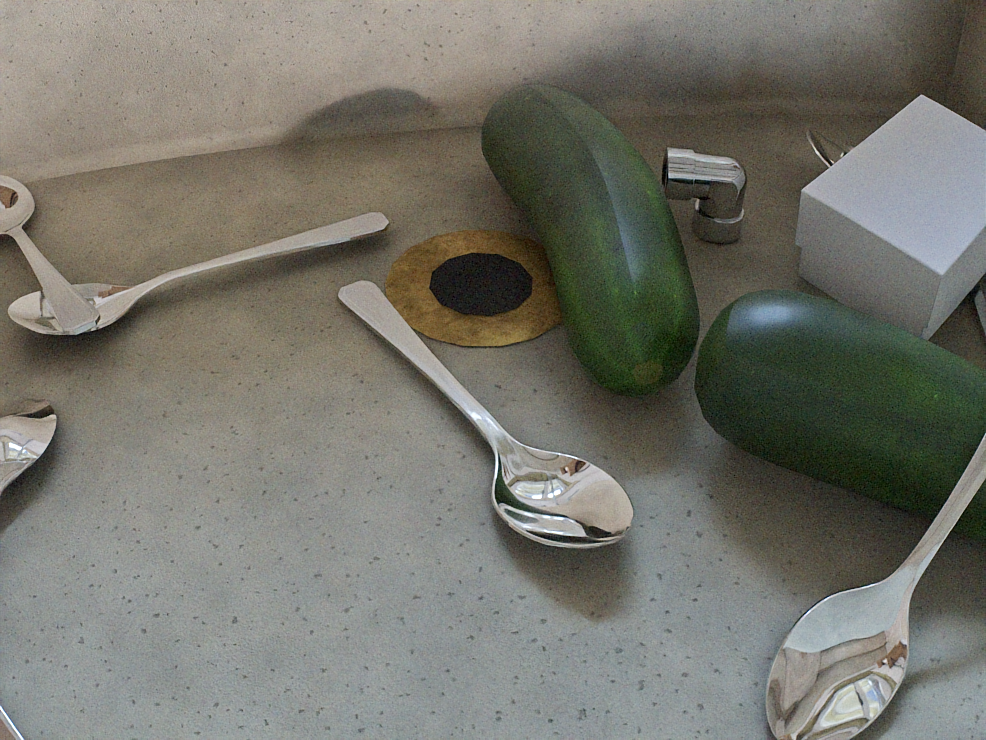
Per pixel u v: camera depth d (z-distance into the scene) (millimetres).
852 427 224
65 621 214
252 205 355
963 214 284
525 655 215
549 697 207
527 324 303
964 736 193
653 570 234
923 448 220
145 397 275
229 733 196
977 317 313
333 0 360
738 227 339
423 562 234
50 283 297
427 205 356
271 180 369
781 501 251
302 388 280
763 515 247
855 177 300
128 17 343
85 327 279
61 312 284
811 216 303
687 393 282
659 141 400
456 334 298
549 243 294
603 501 239
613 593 228
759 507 249
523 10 380
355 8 365
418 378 284
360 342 296
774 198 369
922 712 200
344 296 309
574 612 224
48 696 198
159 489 249
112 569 228
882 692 199
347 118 398
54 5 329
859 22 408
